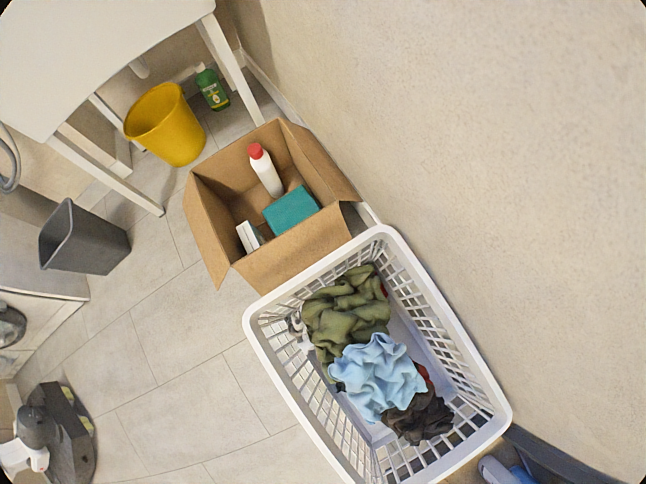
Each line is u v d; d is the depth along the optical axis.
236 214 0.796
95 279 0.787
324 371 0.449
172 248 0.792
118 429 0.623
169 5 0.293
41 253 0.516
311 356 0.662
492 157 0.211
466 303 0.433
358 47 0.290
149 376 0.679
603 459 0.136
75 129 0.581
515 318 0.299
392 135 0.364
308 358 0.627
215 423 0.632
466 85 0.187
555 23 0.081
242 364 0.680
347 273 0.532
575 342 0.193
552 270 0.200
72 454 0.438
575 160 0.128
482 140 0.211
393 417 0.440
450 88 0.207
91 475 0.510
